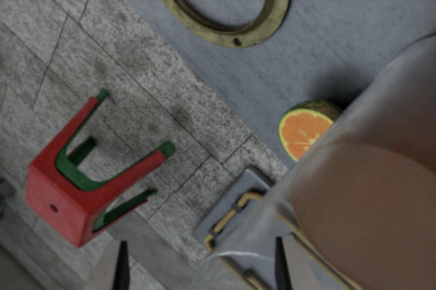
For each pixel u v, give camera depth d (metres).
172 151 1.988
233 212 1.916
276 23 0.447
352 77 0.440
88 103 1.988
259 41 0.467
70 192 1.832
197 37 0.508
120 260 0.201
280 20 0.444
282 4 0.435
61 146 1.896
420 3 0.378
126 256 0.208
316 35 0.437
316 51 0.445
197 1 0.485
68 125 1.936
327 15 0.422
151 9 0.521
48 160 1.866
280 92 0.489
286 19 0.444
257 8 0.454
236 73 0.505
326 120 0.436
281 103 0.495
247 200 1.850
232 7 0.467
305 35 0.443
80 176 1.869
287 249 0.204
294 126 0.457
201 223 2.106
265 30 0.457
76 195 1.832
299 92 0.477
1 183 2.939
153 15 0.523
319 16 0.426
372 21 0.405
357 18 0.410
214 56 0.509
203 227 2.113
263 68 0.485
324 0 0.417
